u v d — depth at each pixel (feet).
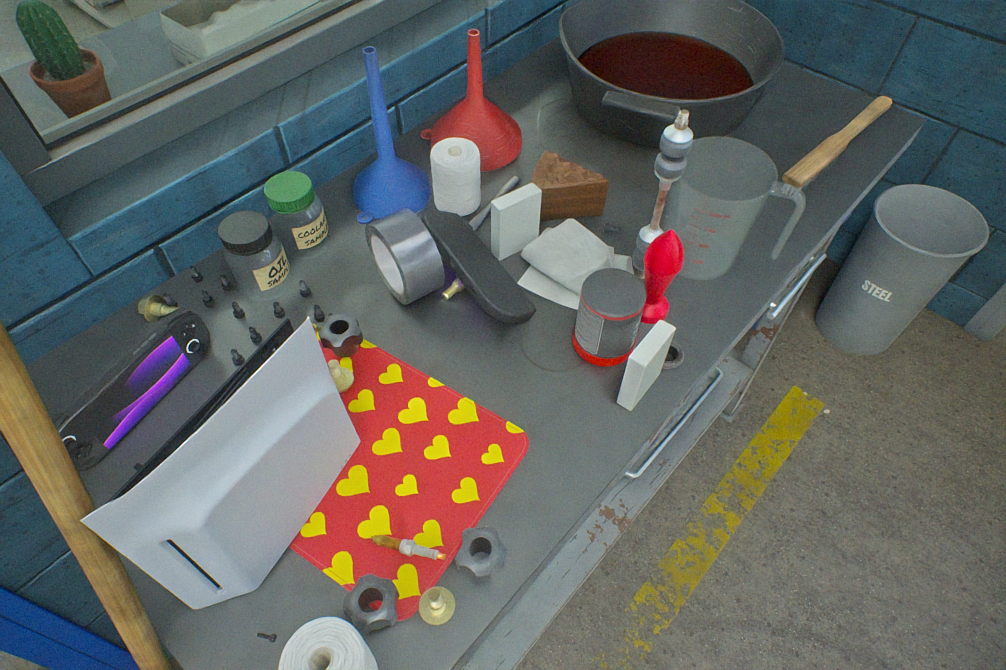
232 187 2.891
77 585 3.547
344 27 3.161
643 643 4.751
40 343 2.627
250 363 1.826
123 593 1.746
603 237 3.075
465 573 2.165
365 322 2.770
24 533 3.090
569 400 2.554
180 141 2.830
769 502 5.384
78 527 1.499
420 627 2.068
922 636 4.812
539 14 3.845
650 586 4.983
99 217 2.556
